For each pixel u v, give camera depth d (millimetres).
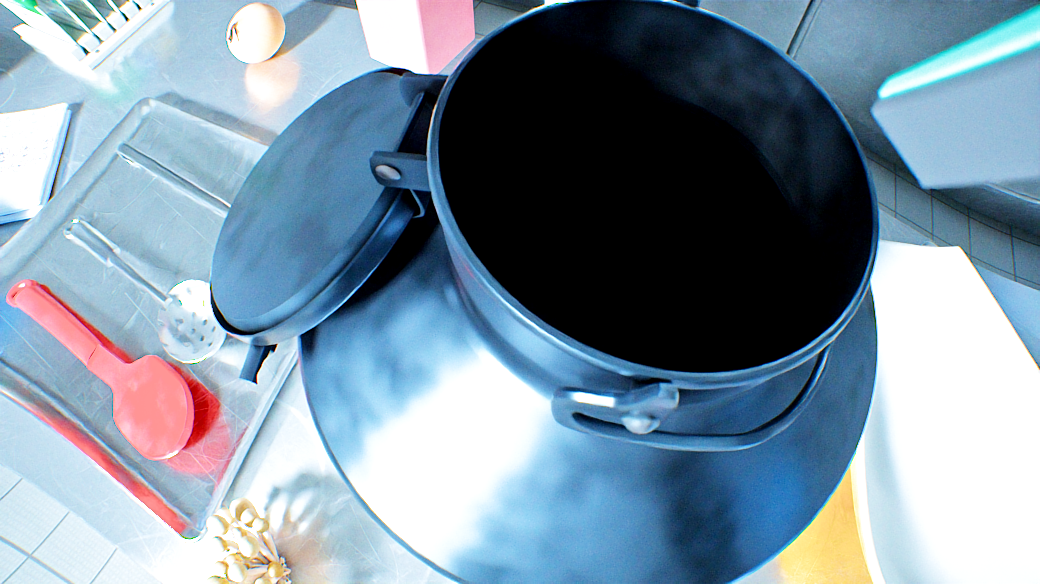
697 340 342
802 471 124
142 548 334
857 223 100
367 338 136
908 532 331
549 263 377
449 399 122
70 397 384
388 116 141
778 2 1351
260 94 546
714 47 125
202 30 613
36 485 352
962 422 367
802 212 127
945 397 382
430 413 124
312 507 364
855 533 349
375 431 130
